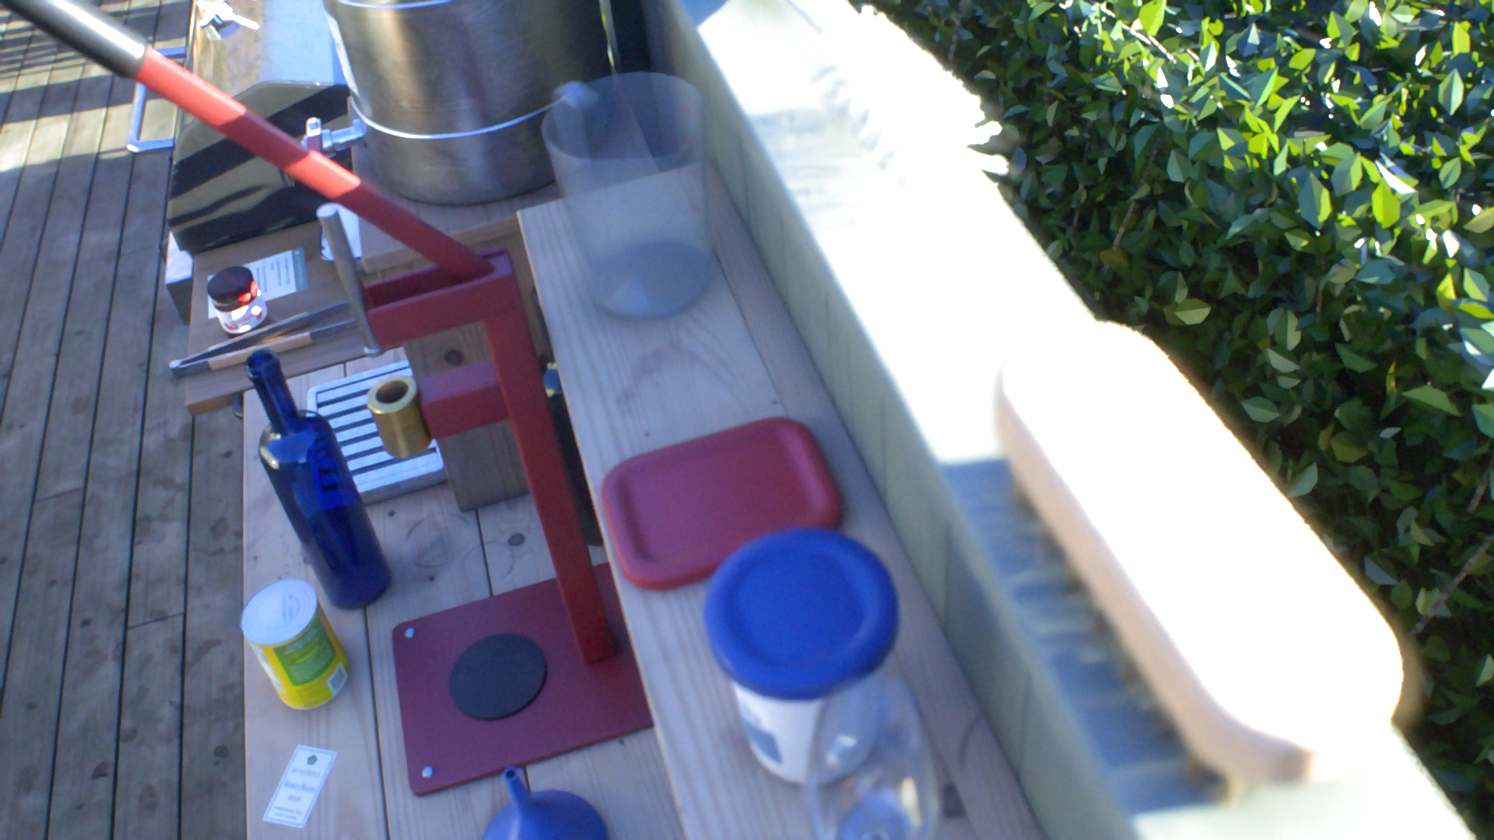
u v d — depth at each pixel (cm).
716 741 72.7
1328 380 136.2
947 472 46.9
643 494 85.5
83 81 422.3
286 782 118.0
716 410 91.8
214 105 80.4
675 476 86.3
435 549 137.1
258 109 179.9
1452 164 121.2
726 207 109.2
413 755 118.1
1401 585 131.3
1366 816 35.7
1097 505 38.5
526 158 118.7
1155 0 151.5
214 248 191.6
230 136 82.1
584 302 102.0
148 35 441.7
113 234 350.7
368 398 99.0
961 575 69.9
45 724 232.6
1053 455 40.1
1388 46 149.5
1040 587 42.9
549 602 129.5
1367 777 36.6
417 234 90.8
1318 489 138.6
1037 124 210.7
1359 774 36.7
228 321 171.8
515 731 119.0
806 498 83.8
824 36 66.2
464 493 138.8
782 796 69.8
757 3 74.3
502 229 119.3
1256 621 34.9
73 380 305.7
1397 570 132.1
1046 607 42.2
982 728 71.5
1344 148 124.4
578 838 107.9
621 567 81.8
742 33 71.9
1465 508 119.4
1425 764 138.0
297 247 189.0
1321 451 150.9
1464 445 111.9
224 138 181.0
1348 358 126.2
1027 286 53.9
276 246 189.8
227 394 167.0
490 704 120.9
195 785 220.5
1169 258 152.6
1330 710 32.7
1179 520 37.7
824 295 85.2
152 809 217.7
